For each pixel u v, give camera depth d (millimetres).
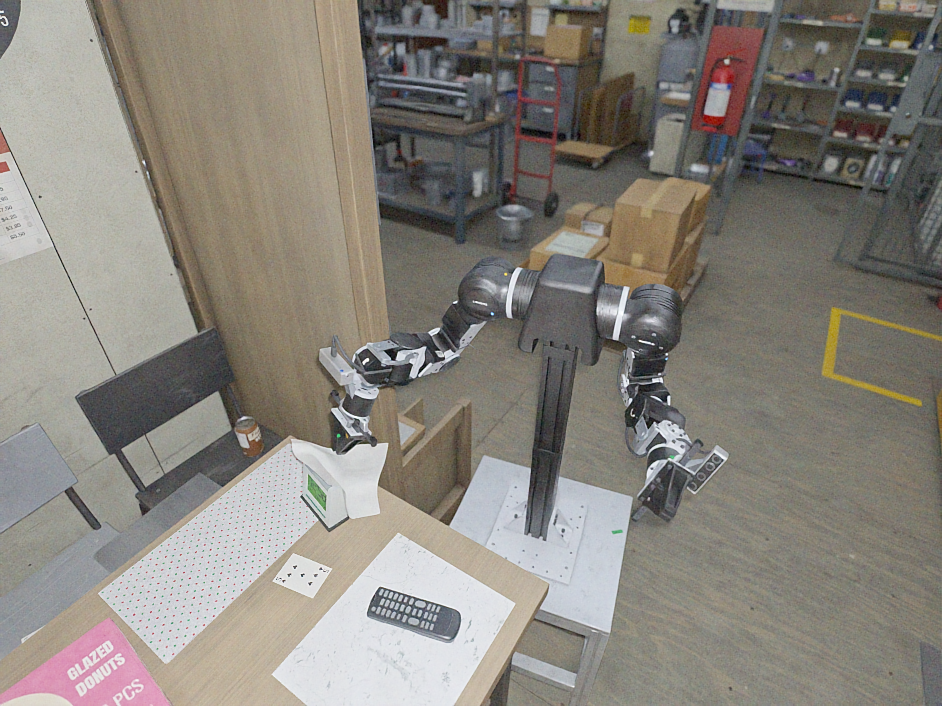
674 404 2509
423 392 2561
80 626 894
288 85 1001
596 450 2264
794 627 1647
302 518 1083
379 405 1314
